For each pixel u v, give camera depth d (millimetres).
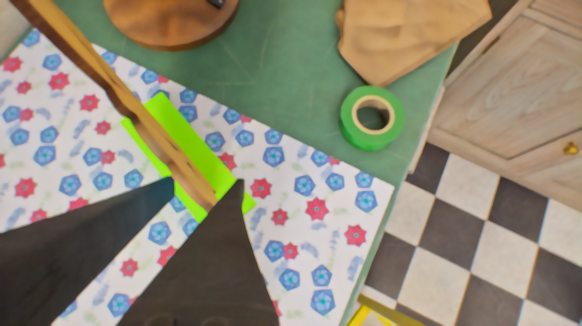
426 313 1062
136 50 339
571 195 1055
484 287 1092
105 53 333
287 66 339
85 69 110
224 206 106
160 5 324
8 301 64
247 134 313
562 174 978
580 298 1092
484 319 1063
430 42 350
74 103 316
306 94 331
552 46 631
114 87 130
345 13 335
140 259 277
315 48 347
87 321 261
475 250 1126
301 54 344
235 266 67
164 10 324
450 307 1070
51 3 170
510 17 618
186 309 53
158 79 327
